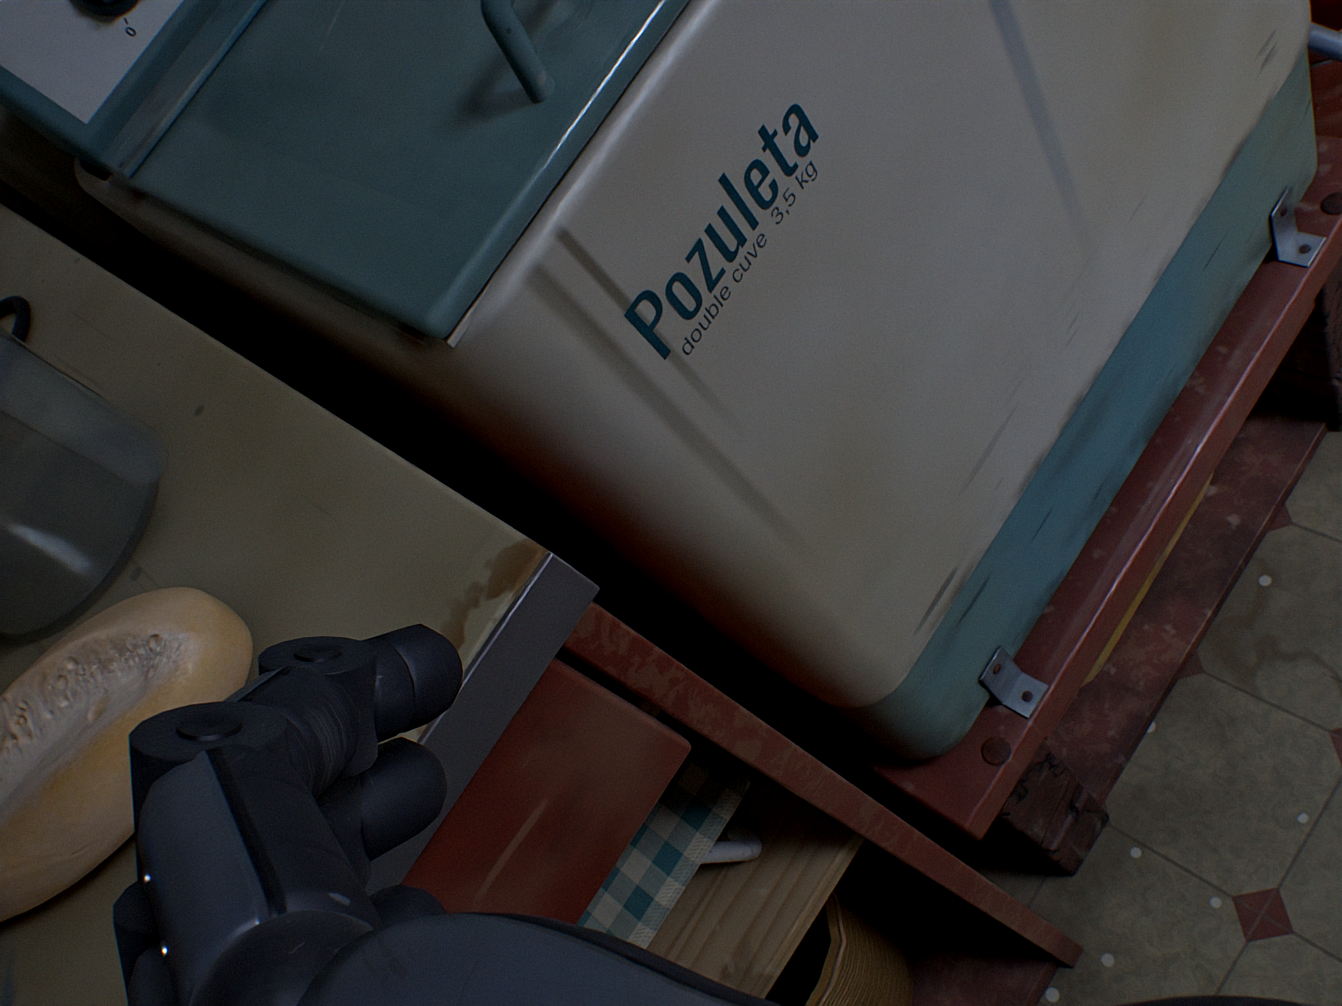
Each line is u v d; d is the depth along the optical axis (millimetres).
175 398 502
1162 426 894
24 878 372
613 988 83
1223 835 1027
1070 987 1033
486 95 452
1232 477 1140
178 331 526
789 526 592
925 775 865
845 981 886
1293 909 978
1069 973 1038
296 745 141
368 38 518
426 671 169
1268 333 885
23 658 472
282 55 551
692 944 709
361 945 92
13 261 644
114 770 363
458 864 406
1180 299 816
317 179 486
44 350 580
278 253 478
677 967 88
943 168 569
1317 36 1005
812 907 689
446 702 173
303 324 563
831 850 693
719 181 471
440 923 91
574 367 456
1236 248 849
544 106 430
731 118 463
